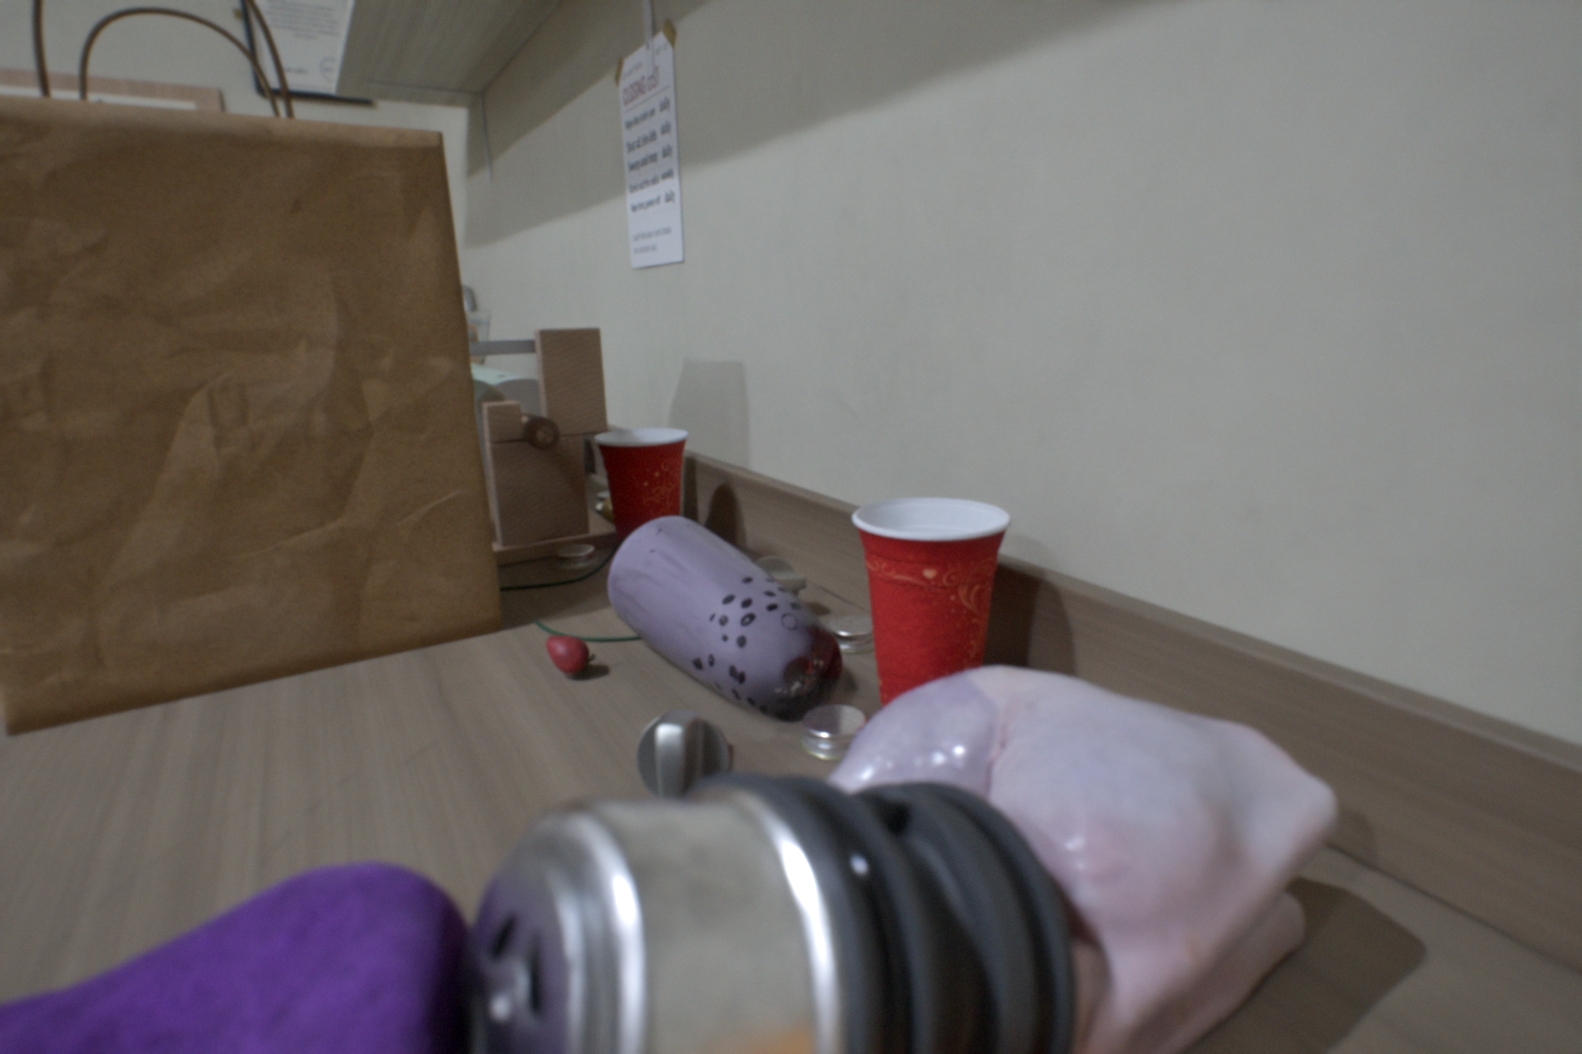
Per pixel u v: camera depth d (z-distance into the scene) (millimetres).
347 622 518
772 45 624
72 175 409
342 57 1203
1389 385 305
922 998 163
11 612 432
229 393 461
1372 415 312
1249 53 330
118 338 431
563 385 720
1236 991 250
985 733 274
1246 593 366
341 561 510
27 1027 179
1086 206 406
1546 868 271
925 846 206
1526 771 271
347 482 502
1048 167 422
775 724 438
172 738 435
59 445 427
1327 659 340
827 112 577
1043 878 203
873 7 519
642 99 840
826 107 577
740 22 658
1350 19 298
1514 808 275
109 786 392
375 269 487
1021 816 237
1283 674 336
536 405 754
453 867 329
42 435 423
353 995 163
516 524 724
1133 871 214
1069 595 428
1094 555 436
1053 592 438
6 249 402
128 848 346
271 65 1897
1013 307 457
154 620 464
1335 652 337
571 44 1000
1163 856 216
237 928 192
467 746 421
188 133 429
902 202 524
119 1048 178
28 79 1695
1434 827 297
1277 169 327
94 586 447
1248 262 343
